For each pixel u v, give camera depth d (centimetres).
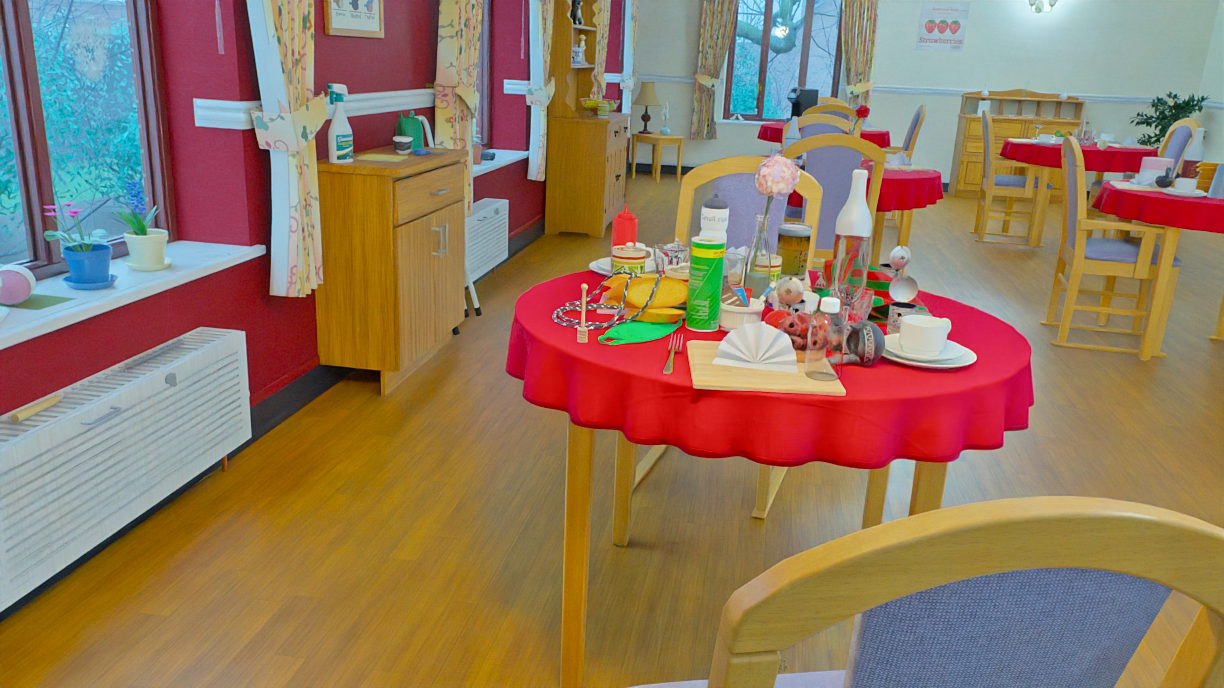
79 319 235.4
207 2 294.3
